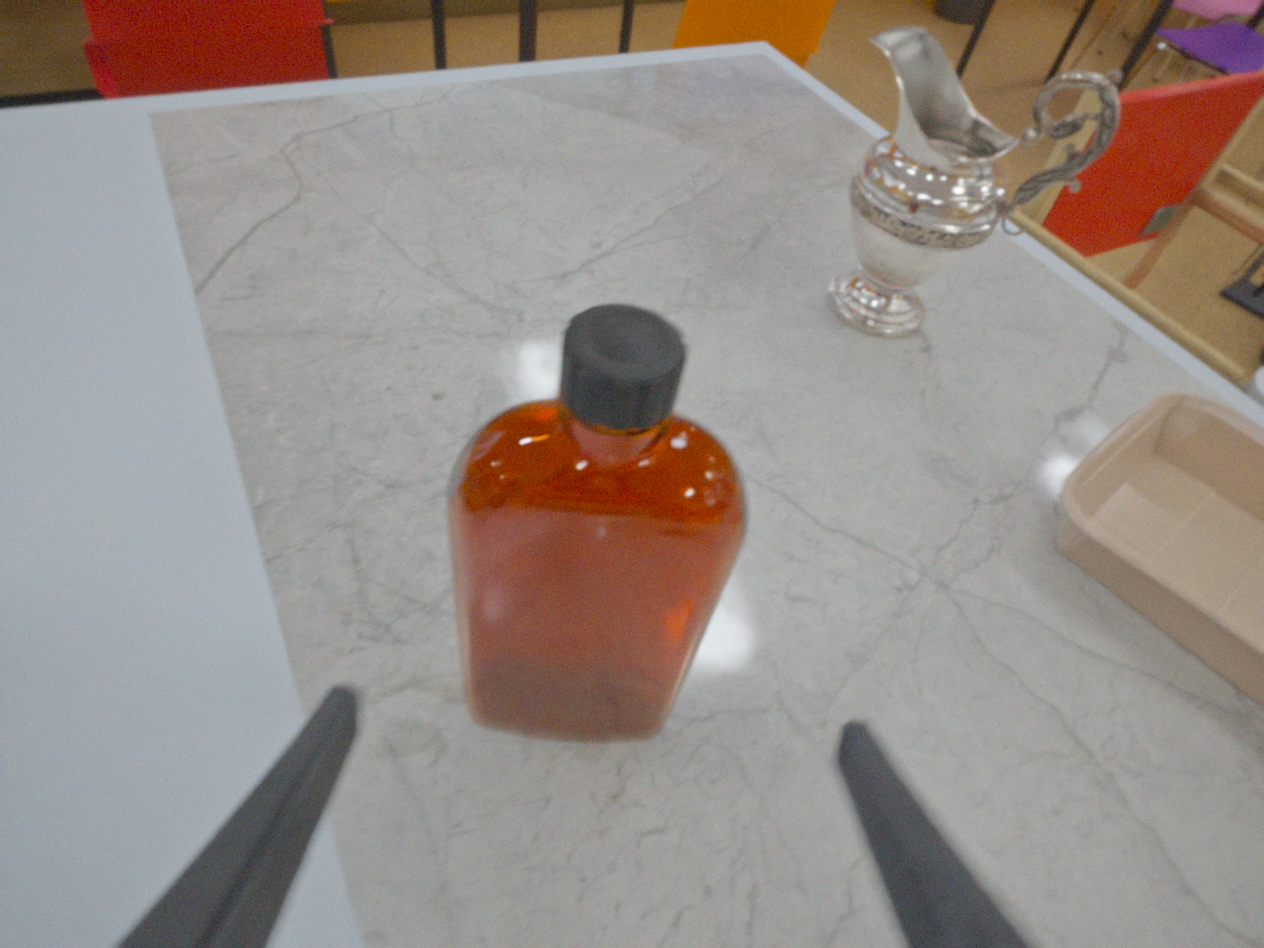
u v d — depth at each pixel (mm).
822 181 692
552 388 478
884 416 496
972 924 78
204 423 429
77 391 434
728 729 347
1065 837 332
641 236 600
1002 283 615
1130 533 452
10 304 473
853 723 113
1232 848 338
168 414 430
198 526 385
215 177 586
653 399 184
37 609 347
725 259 593
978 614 403
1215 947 310
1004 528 445
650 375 180
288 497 402
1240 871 331
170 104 651
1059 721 368
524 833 309
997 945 75
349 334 489
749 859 312
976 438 492
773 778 335
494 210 601
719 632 379
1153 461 496
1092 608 414
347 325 494
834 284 574
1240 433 468
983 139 490
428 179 619
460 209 596
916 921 85
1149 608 407
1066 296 614
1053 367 551
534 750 331
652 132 716
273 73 1403
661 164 679
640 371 180
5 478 391
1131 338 586
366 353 479
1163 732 371
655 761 334
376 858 297
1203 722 377
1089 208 930
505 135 681
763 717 352
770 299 565
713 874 307
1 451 401
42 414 420
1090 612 412
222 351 466
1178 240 2465
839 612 394
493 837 306
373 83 719
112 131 614
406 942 280
